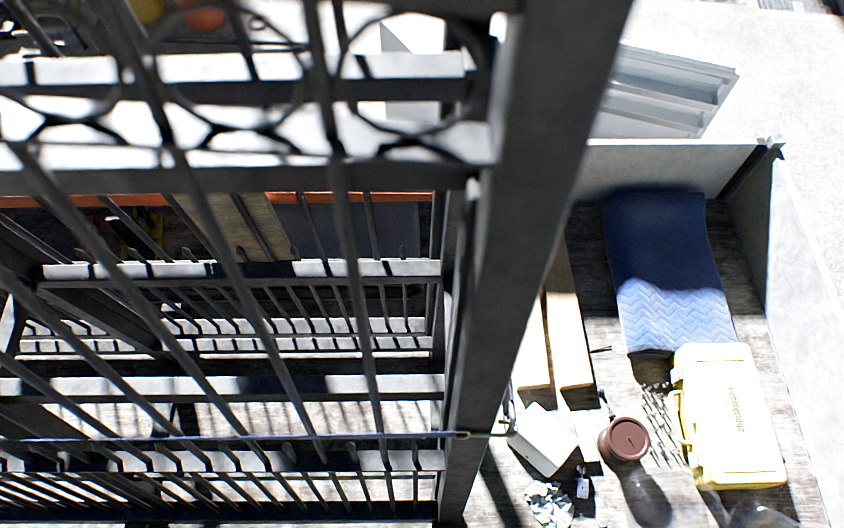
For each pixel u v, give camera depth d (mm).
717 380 1621
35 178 421
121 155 521
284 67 573
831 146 2941
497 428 1678
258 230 1106
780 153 1776
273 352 676
